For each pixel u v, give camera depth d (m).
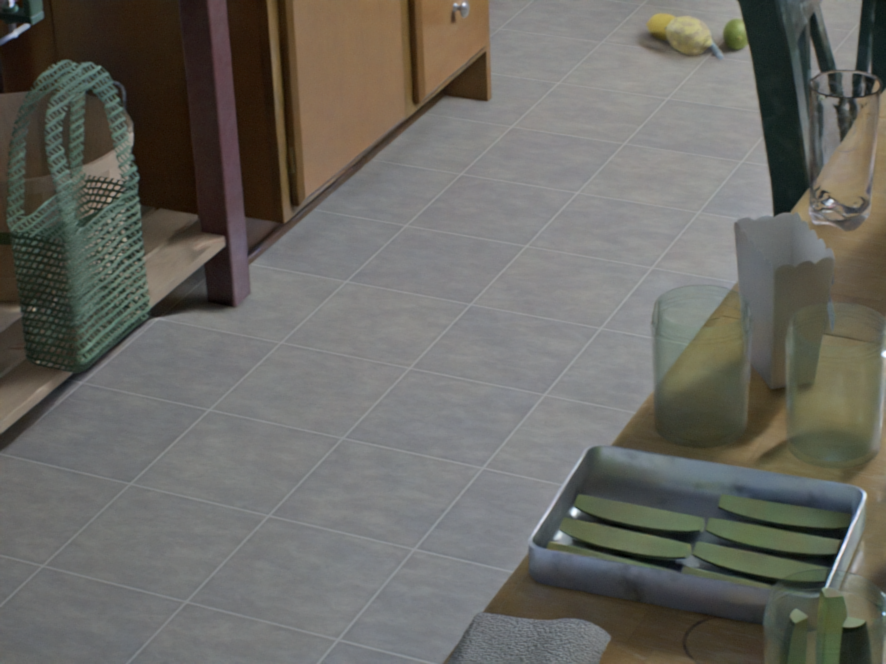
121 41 3.957
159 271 3.793
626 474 1.998
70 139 3.530
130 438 3.599
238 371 3.766
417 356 3.786
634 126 4.537
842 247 2.372
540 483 3.442
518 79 4.761
